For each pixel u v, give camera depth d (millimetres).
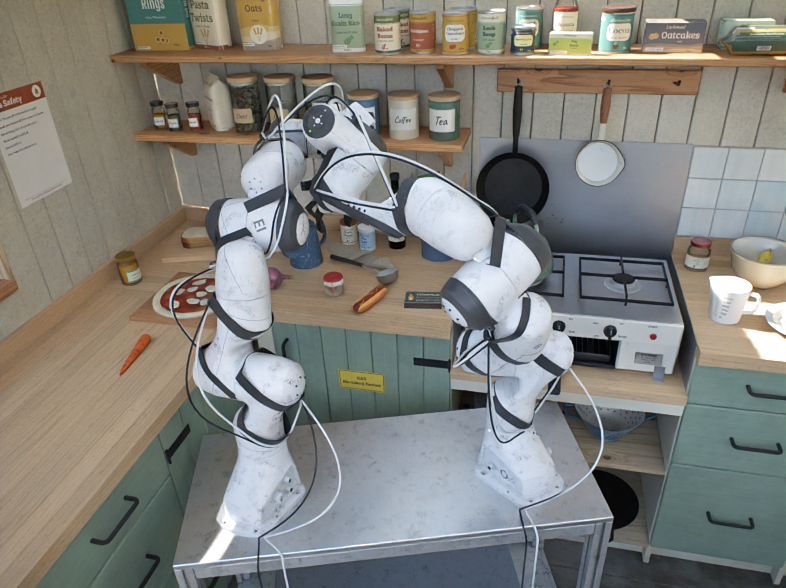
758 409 1710
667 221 2088
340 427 1706
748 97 1849
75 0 1859
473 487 1508
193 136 2117
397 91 1978
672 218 2079
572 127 2008
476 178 2168
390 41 1816
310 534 1409
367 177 1276
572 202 2130
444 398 1947
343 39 1880
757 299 1687
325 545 1382
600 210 2121
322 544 1385
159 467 1563
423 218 1099
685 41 1685
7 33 1642
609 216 2125
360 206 1213
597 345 1912
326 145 1262
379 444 1645
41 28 1749
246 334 1273
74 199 1927
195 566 1359
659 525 2008
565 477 1525
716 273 1997
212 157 2366
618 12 1672
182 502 1684
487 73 1985
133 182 2194
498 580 1816
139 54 2008
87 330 1844
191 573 1369
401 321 1824
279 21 1976
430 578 1830
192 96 2258
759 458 1790
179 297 1949
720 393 1712
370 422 1719
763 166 1929
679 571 2101
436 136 1961
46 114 1790
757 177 1952
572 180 2092
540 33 1814
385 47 1824
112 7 2014
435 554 1899
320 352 1969
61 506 1277
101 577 1381
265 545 1388
